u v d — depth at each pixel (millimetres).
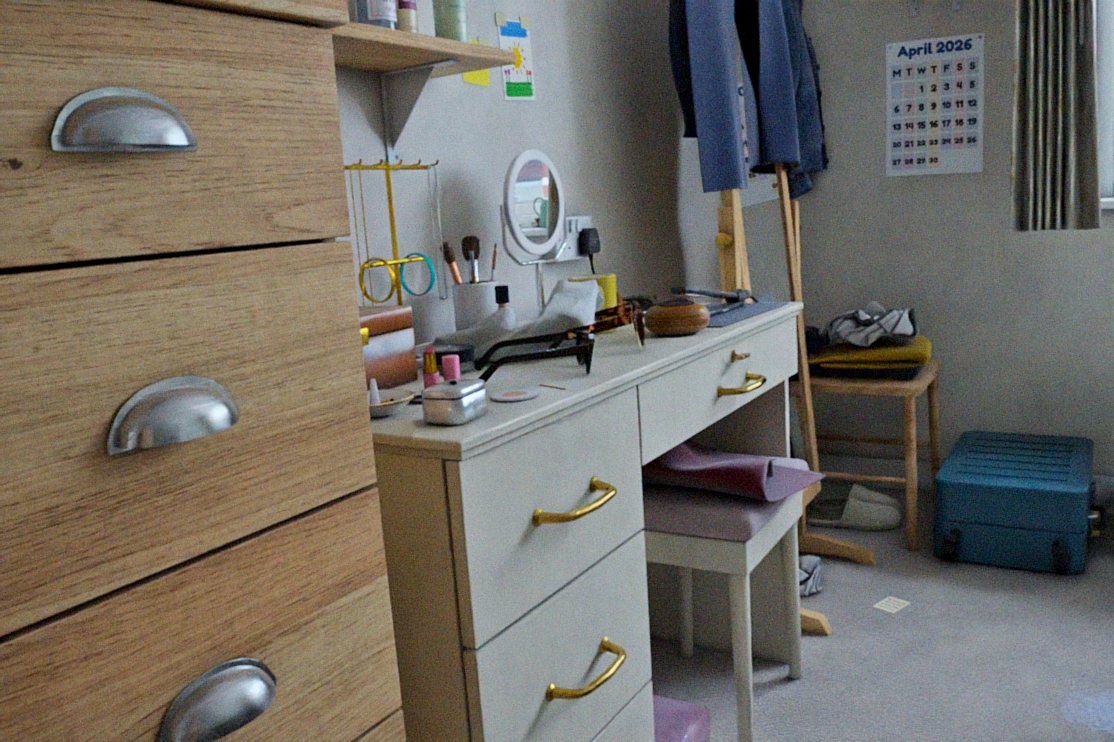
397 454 934
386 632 798
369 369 1133
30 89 521
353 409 756
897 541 2529
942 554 2352
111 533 575
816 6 2844
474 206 1631
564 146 1881
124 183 575
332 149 726
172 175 604
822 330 2694
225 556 651
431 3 1511
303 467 711
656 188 2250
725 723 1711
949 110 2696
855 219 2902
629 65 2110
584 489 1105
